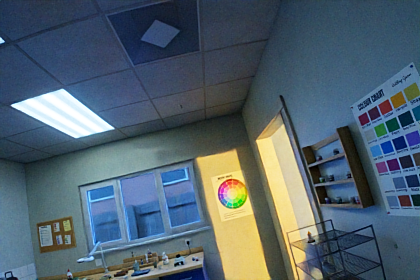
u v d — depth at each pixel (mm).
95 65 1700
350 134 1149
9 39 1204
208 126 3487
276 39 1744
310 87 1441
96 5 1198
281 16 1562
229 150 3399
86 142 3212
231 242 3108
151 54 1754
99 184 3338
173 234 3192
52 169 3361
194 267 2445
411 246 852
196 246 3101
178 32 1605
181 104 2750
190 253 3062
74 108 2235
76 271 3026
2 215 2698
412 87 725
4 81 1536
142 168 3352
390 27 746
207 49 1862
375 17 801
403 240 900
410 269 861
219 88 2599
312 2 1171
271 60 1946
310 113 1521
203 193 3261
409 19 651
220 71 2246
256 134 2878
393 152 887
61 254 3079
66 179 3325
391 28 743
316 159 1583
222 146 3414
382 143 941
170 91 2395
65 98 2019
